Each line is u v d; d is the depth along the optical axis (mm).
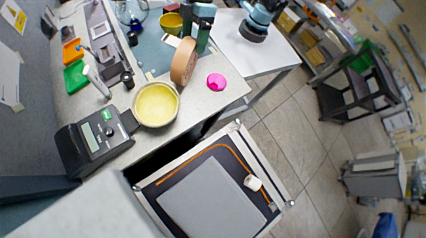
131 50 467
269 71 644
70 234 59
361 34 2323
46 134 258
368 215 1521
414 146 1875
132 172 747
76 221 64
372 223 1493
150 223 87
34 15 271
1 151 105
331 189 1488
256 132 1481
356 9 2067
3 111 128
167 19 493
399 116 1937
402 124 1903
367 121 2215
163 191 566
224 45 615
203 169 621
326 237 1261
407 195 1259
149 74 454
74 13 467
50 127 287
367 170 1115
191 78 483
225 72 521
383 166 935
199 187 592
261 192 653
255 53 644
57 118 334
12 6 149
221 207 584
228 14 708
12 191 93
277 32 760
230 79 516
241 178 656
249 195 637
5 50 142
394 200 1874
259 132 1489
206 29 313
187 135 1181
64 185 228
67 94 365
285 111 1655
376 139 2168
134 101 347
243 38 661
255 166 688
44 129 256
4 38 136
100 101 390
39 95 271
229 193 609
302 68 2017
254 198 637
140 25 492
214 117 769
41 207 161
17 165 131
